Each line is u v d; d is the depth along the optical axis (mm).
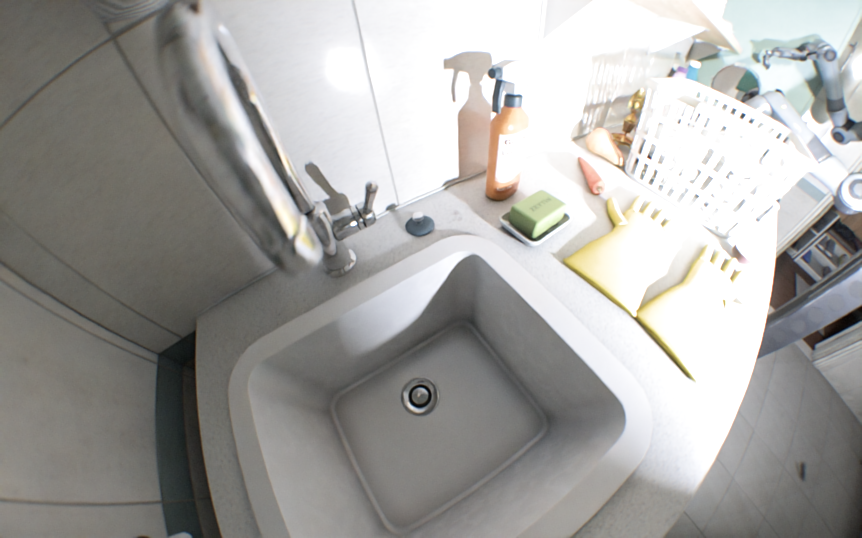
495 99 288
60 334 144
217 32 82
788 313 476
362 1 193
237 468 197
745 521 431
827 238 917
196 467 266
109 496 113
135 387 238
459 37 278
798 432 544
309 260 107
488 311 408
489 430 380
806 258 1099
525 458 320
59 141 93
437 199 453
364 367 426
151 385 271
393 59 263
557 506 163
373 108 299
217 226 277
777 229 821
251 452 203
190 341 354
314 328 297
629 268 309
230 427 226
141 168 172
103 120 118
